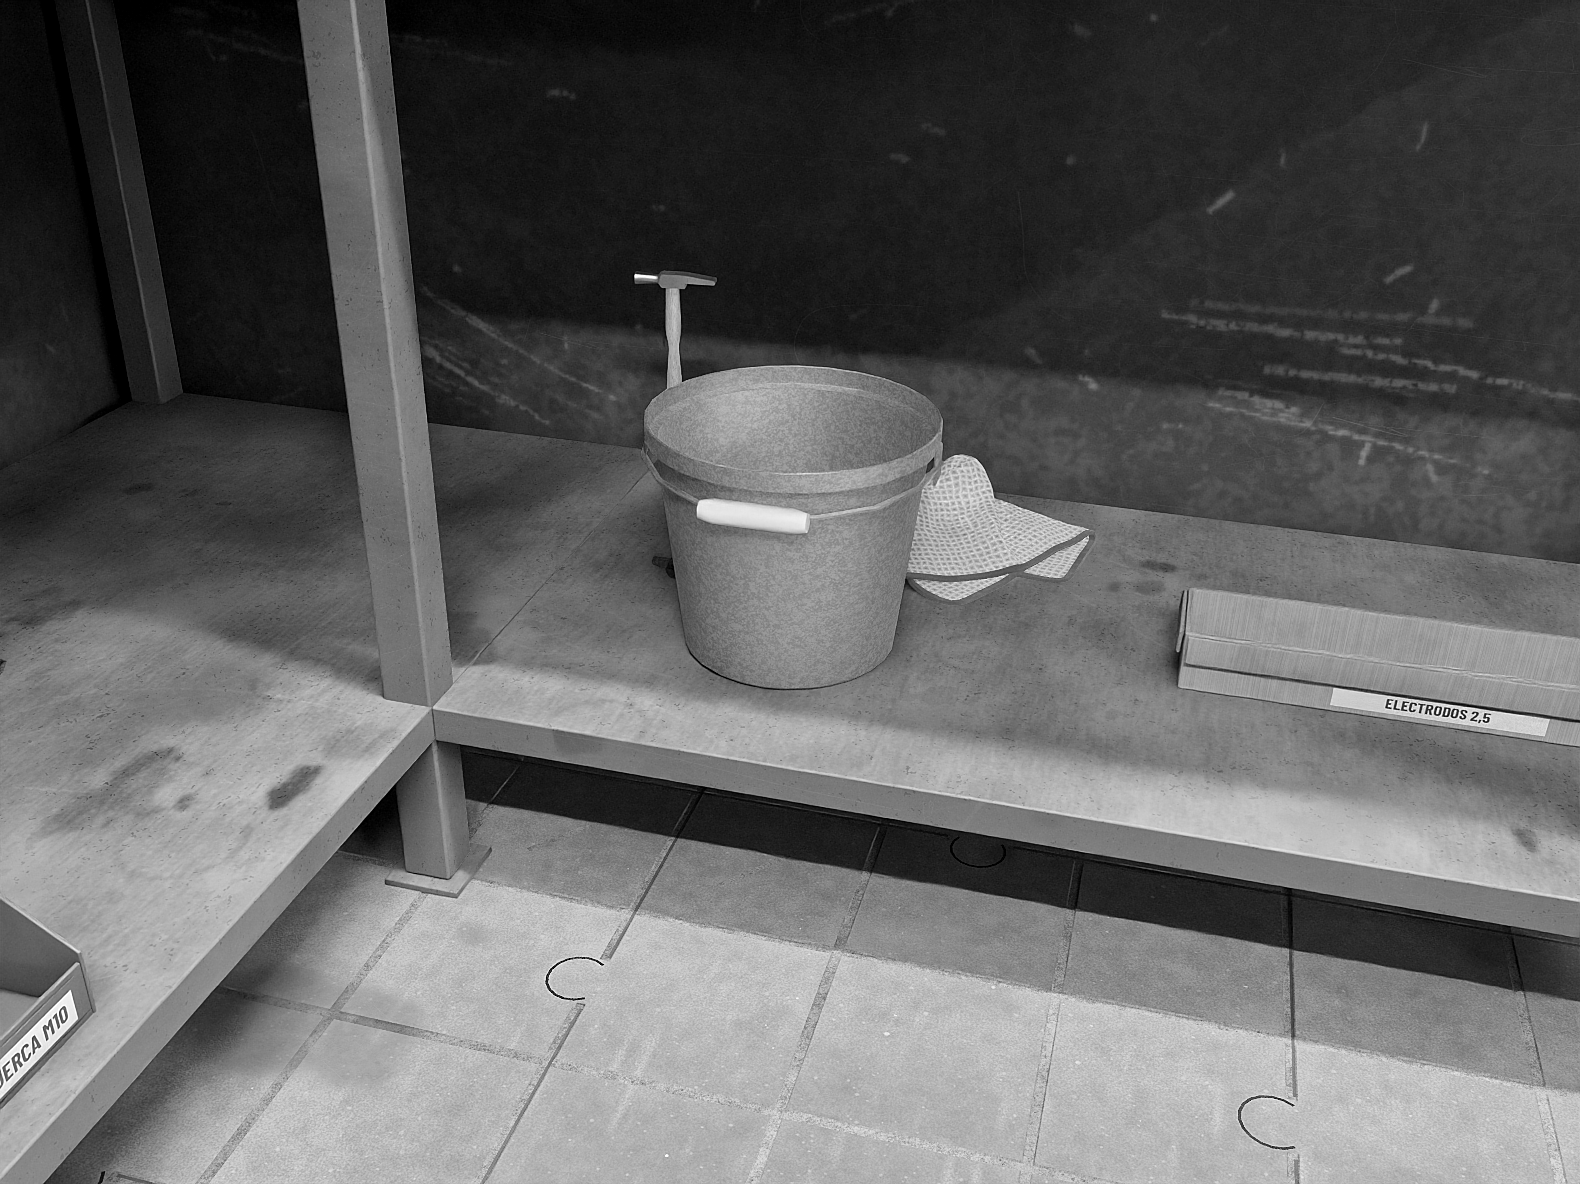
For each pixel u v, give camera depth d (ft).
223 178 5.336
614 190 4.978
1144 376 4.793
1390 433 4.672
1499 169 4.268
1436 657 3.937
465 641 4.043
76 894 3.096
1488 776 3.568
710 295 5.054
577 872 4.072
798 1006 3.638
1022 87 4.504
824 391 4.115
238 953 3.061
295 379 5.630
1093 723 3.741
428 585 3.649
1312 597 4.357
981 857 4.162
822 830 4.258
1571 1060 3.528
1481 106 4.210
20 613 4.133
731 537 3.622
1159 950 3.839
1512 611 4.304
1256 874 3.345
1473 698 3.675
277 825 3.314
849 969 3.756
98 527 4.617
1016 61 4.476
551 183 5.025
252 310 5.546
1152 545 4.642
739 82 4.715
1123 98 4.444
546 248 5.133
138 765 3.506
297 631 4.074
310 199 5.283
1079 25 4.387
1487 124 4.226
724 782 3.616
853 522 3.598
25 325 5.161
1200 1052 3.529
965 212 4.711
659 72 4.767
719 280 5.022
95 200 5.229
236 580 4.327
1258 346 4.660
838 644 3.791
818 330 5.009
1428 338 4.519
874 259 4.853
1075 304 4.749
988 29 4.456
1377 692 3.753
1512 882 3.218
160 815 3.338
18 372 5.160
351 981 3.687
